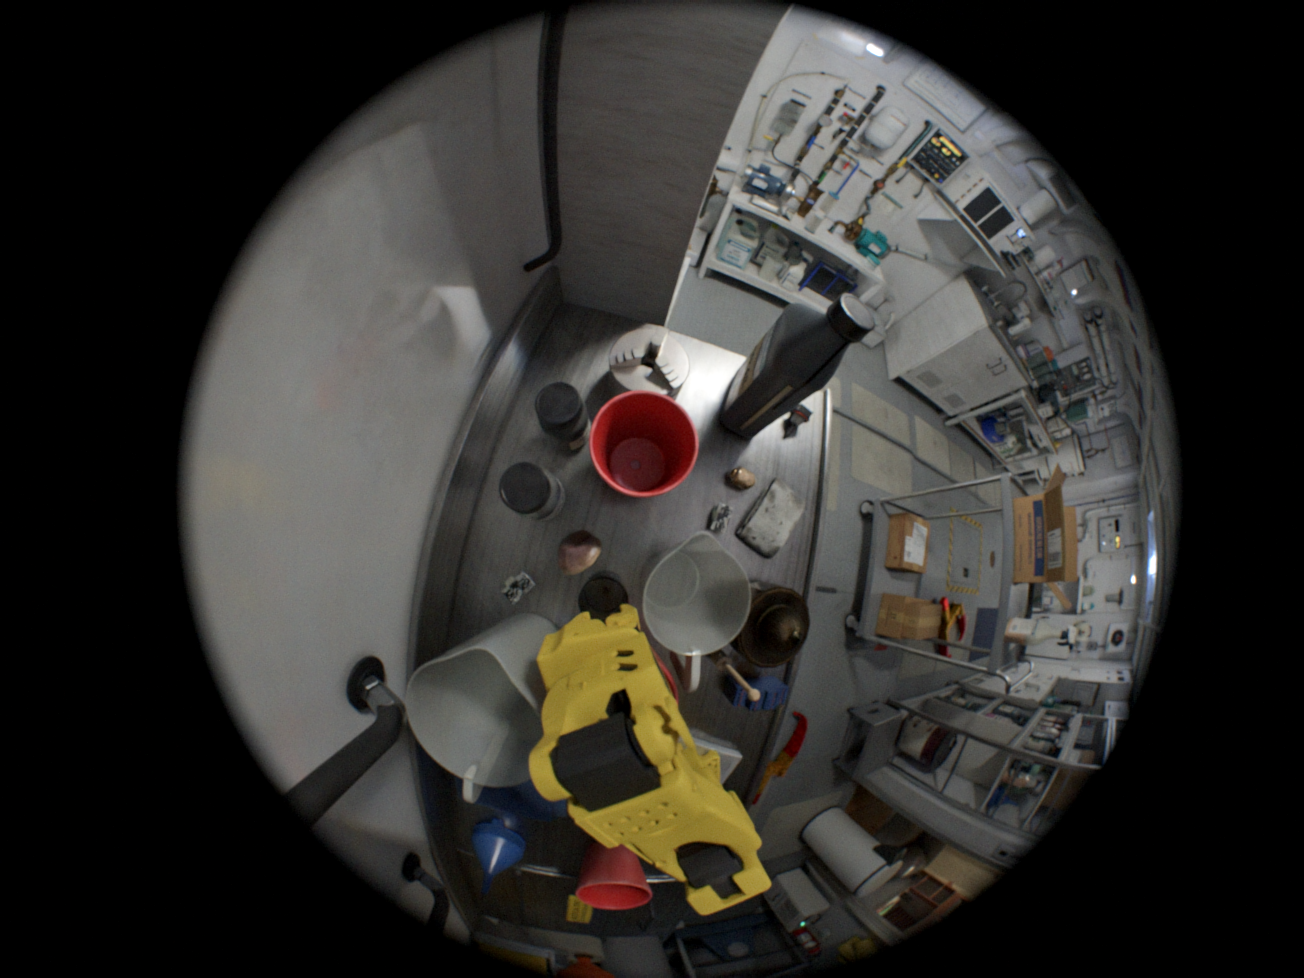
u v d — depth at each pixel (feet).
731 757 0.986
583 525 1.074
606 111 0.397
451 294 0.541
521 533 1.012
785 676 1.163
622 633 0.501
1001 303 3.323
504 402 1.007
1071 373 3.105
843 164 2.637
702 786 0.325
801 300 4.860
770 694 0.970
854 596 4.588
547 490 0.811
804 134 2.329
